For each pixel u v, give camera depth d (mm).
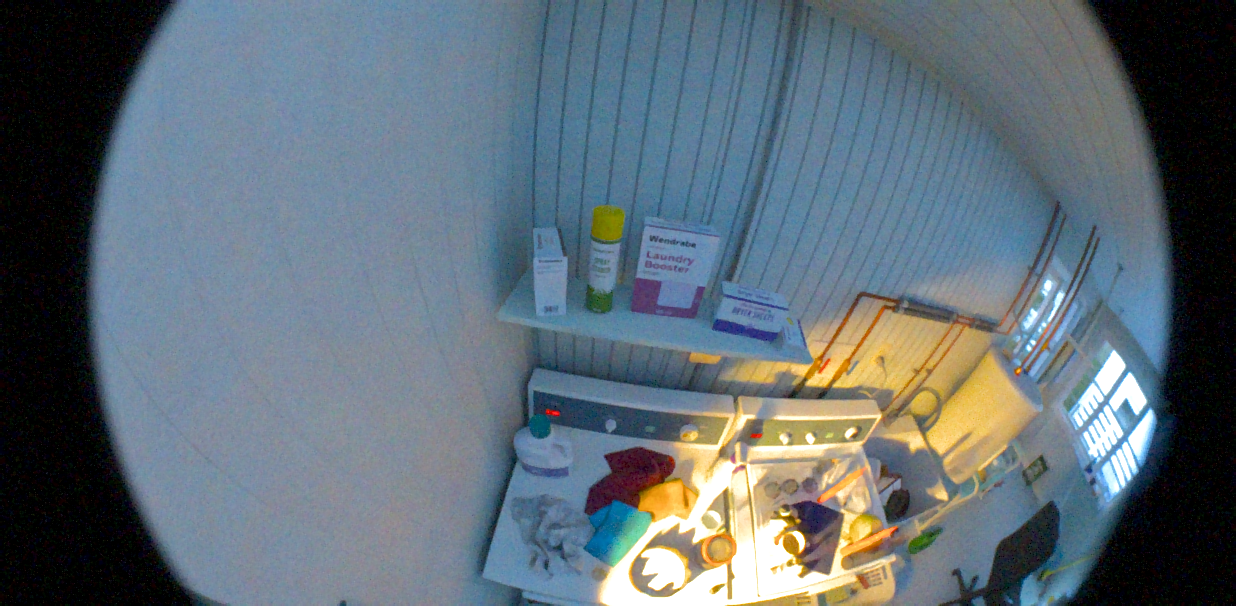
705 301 801
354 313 256
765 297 669
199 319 64
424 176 345
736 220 749
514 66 491
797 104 568
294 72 103
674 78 575
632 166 699
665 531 725
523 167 692
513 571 555
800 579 550
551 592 525
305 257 179
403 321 353
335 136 181
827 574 543
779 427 944
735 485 868
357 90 184
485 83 418
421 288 390
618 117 636
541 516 711
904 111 509
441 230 418
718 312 674
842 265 783
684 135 646
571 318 674
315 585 95
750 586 562
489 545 667
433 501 411
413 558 306
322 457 186
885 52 436
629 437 974
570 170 714
